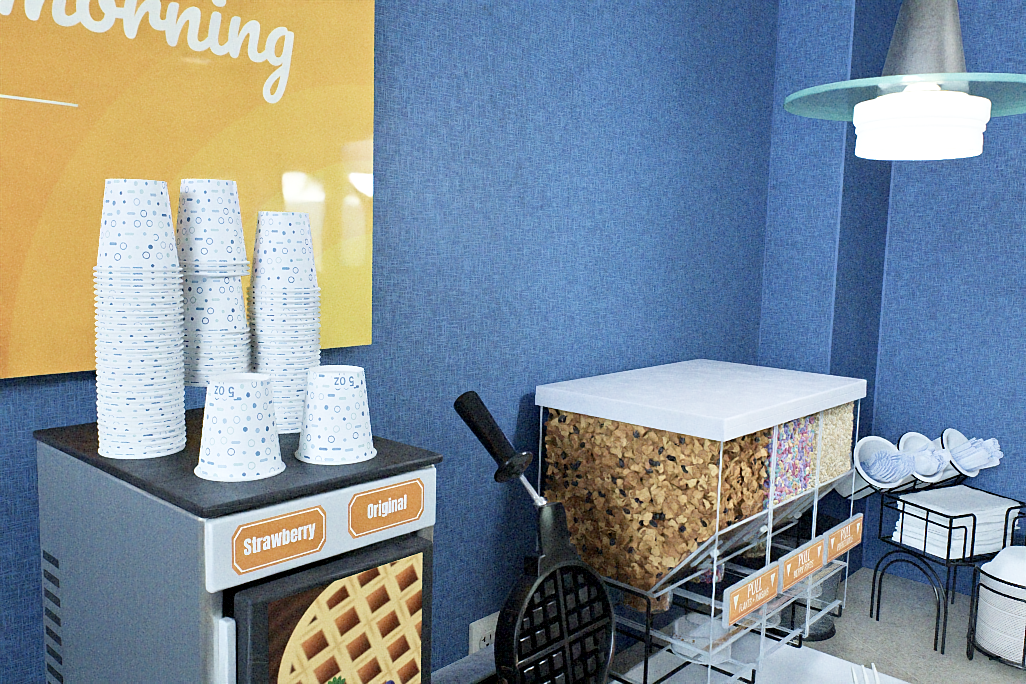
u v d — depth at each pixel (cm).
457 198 120.4
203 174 89.7
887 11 187.2
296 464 68.5
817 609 152.9
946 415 193.9
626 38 145.6
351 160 103.3
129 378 68.0
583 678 99.7
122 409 68.2
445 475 123.9
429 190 116.4
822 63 179.3
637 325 156.4
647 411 119.2
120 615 67.7
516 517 136.5
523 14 126.6
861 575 202.9
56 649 77.8
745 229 182.9
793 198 185.5
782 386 138.0
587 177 141.4
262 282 77.6
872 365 201.3
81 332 82.2
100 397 69.2
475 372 126.4
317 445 69.0
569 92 136.0
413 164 113.9
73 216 80.7
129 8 82.5
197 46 87.8
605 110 143.2
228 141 91.4
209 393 64.3
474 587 130.8
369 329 107.8
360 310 106.5
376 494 68.2
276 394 78.3
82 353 82.5
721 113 171.0
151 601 63.7
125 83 82.9
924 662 161.1
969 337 189.6
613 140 145.7
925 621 178.8
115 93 82.4
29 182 77.6
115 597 68.1
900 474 170.8
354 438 69.6
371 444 71.6
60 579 75.9
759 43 179.6
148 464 67.4
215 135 90.2
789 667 155.4
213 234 73.1
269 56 93.9
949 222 190.7
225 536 58.7
